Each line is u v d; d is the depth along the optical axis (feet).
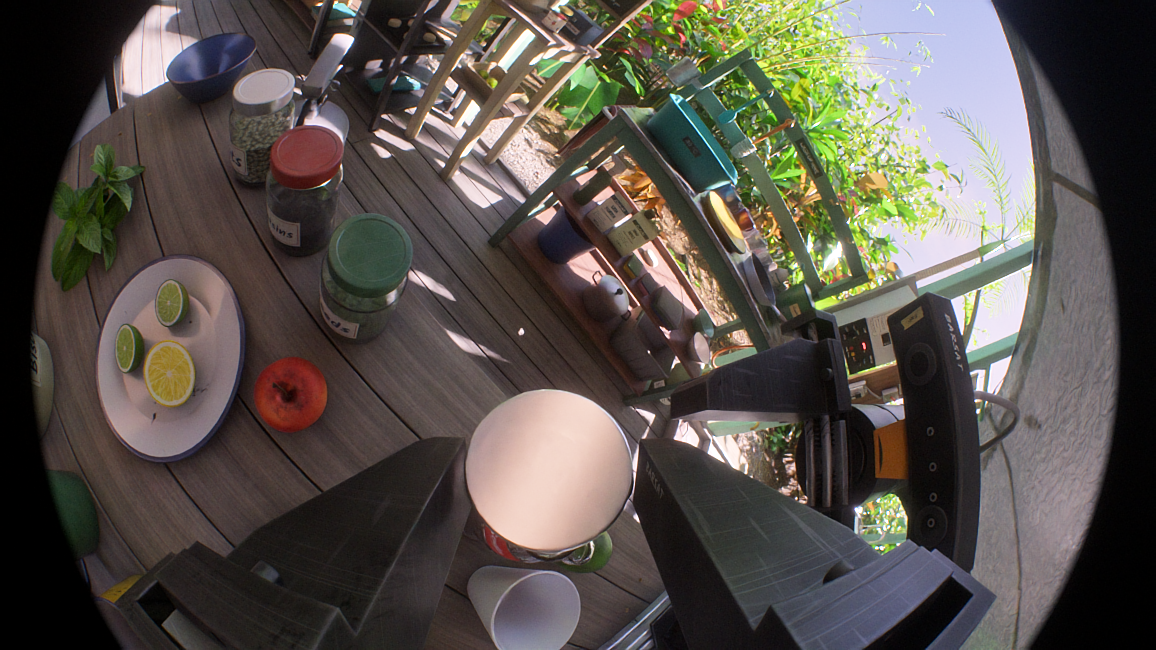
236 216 0.669
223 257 0.630
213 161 0.578
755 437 11.106
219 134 0.581
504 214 5.088
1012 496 1.584
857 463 0.365
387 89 3.081
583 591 1.191
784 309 3.878
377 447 0.887
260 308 0.716
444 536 0.224
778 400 0.361
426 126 4.445
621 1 2.595
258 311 0.709
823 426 0.400
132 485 0.246
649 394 5.235
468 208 4.628
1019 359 1.935
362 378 0.928
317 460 0.744
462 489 0.290
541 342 4.863
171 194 0.448
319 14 2.282
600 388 5.404
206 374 0.542
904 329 0.312
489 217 4.859
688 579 0.174
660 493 0.250
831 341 0.400
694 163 2.940
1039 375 1.335
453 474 0.266
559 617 0.823
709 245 3.288
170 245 0.466
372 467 0.234
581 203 3.893
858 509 9.772
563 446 0.270
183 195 0.492
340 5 2.730
